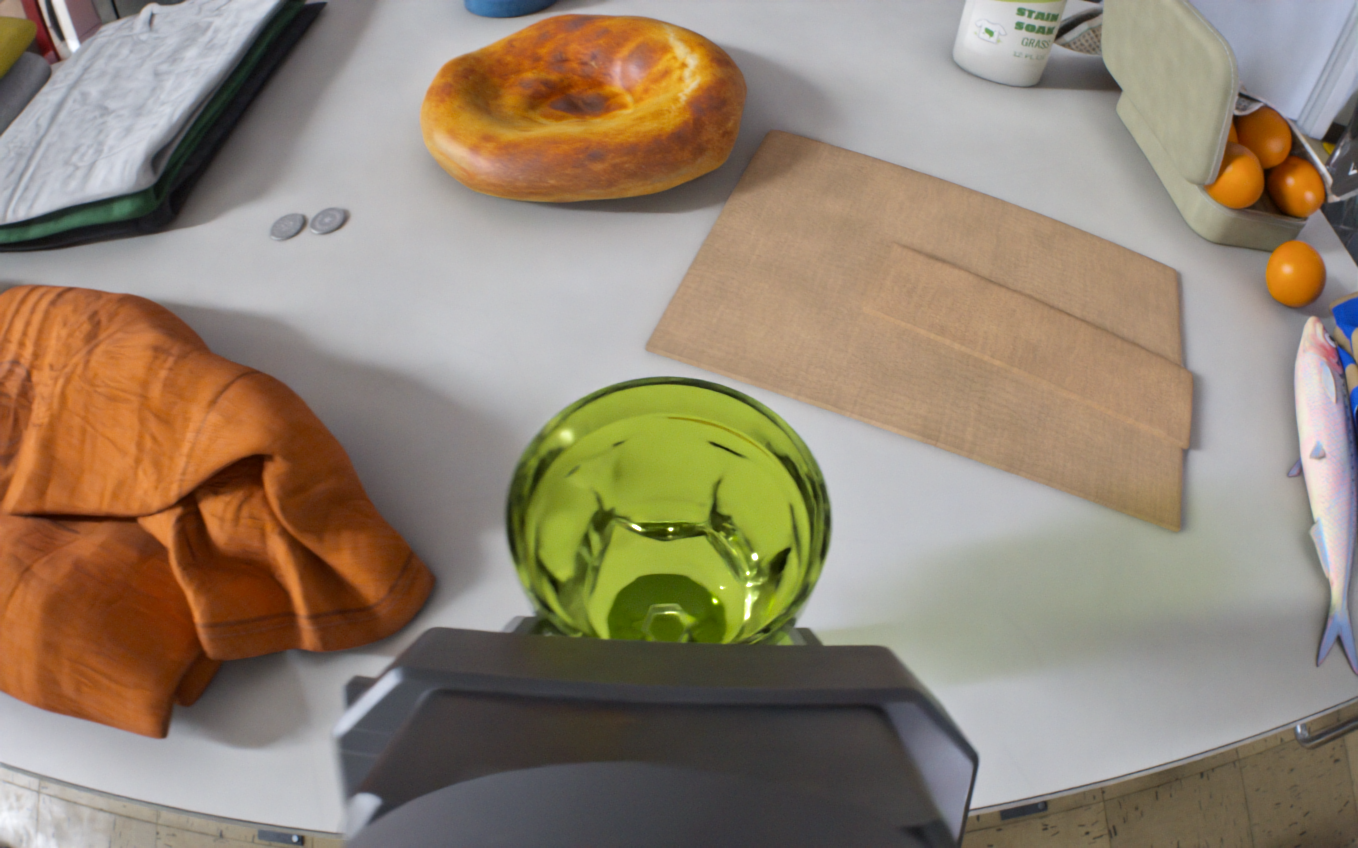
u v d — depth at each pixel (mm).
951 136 546
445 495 366
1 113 515
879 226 477
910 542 367
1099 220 509
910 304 437
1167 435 400
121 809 941
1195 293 479
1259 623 347
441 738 110
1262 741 1123
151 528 303
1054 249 480
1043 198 516
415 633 328
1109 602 353
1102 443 399
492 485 370
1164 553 369
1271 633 344
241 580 303
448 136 456
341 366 403
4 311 357
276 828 280
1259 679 330
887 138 537
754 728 122
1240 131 477
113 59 527
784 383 407
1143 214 520
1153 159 551
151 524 302
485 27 604
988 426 400
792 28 620
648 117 459
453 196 479
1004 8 538
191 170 471
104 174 416
